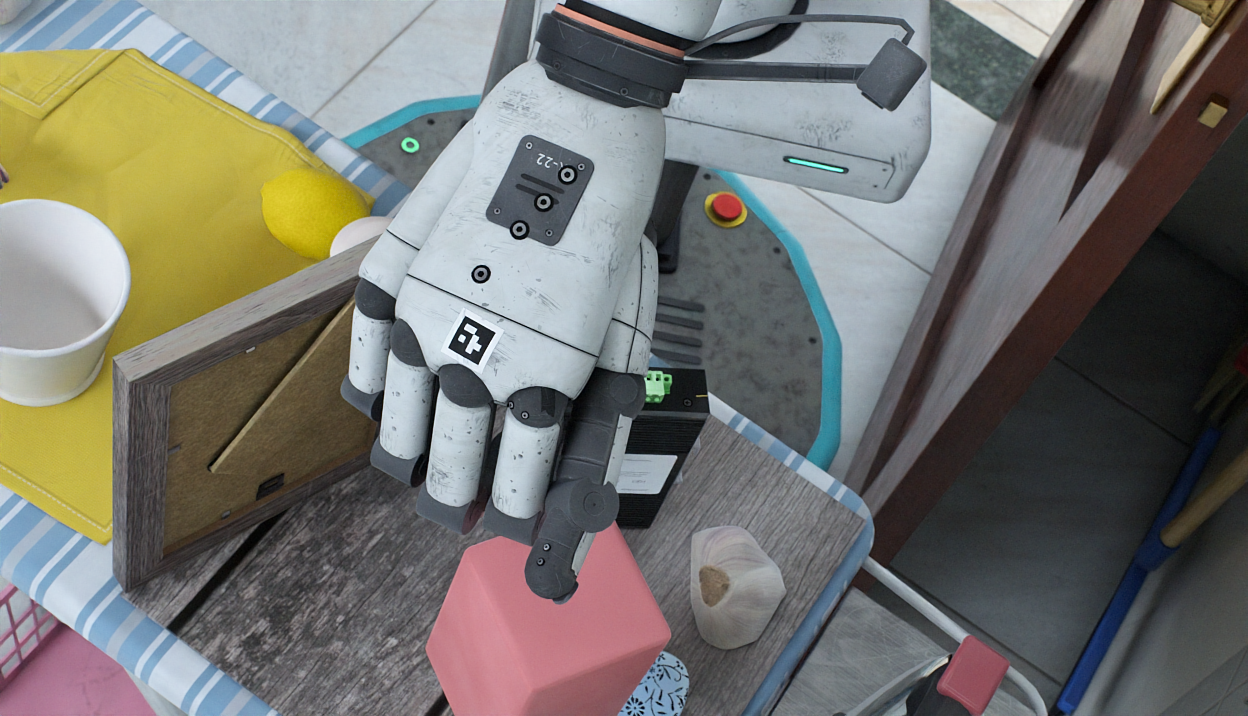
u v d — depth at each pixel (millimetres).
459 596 919
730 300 2009
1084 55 2086
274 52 2380
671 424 1022
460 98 2075
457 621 933
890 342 2357
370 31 2432
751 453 1176
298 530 1082
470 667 935
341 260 908
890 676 1141
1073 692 1872
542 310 767
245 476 1023
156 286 1148
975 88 2616
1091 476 2319
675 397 1019
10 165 1169
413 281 783
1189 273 2526
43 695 1893
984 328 1669
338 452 1077
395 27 2445
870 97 789
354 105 2365
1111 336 2440
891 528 1780
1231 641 1618
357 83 2384
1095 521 2286
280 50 2384
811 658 1136
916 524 1759
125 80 1221
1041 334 1494
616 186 779
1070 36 2280
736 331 1990
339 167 1224
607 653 885
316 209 1139
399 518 1100
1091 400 2380
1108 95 1639
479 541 1104
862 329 2358
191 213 1179
